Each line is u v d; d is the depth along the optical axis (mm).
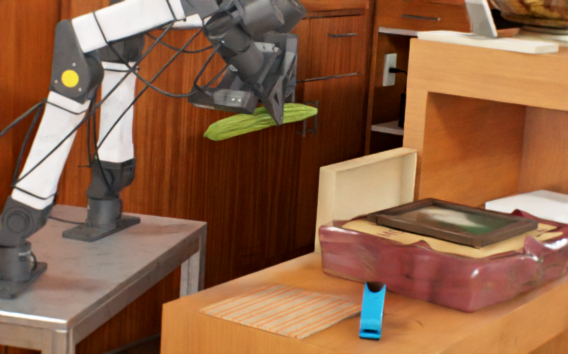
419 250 2167
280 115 2130
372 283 2069
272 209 4236
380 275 2218
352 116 4590
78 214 2668
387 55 4657
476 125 2893
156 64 3529
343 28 4443
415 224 2277
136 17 2041
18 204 2112
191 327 2055
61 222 2593
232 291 2176
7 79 3120
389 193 2670
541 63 2515
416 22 4482
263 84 2092
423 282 2180
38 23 3180
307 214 4430
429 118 2687
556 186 3106
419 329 2036
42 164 2104
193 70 3675
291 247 4374
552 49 2575
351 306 2120
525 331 2231
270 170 4189
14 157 3181
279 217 4280
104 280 2213
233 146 3902
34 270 2211
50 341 1996
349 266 2271
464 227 2310
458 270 2128
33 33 3171
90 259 2338
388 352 1918
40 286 2156
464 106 2823
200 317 2043
